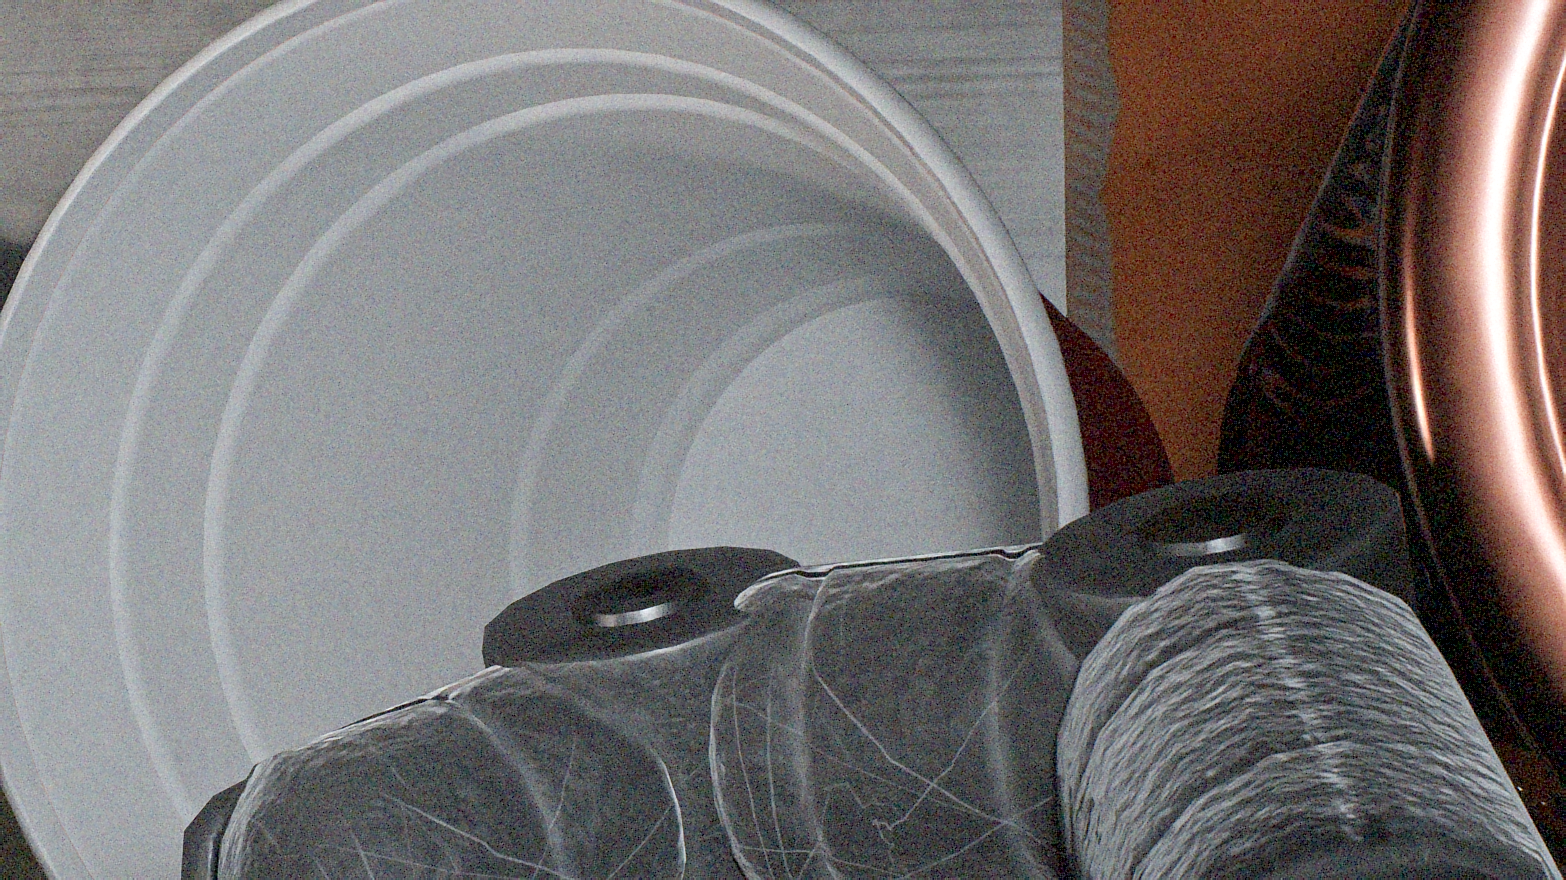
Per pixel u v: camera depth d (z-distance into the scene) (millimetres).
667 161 326
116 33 410
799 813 188
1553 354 223
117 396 306
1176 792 158
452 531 353
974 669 184
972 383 378
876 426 381
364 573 339
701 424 388
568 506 371
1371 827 147
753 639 190
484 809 187
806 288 377
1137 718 168
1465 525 224
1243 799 153
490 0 287
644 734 191
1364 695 160
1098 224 374
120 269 300
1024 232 378
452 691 193
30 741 298
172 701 310
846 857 188
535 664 193
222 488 319
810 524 384
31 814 294
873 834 187
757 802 189
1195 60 371
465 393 348
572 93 305
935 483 379
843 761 186
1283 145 368
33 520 301
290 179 304
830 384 383
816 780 187
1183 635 171
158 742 307
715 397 386
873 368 381
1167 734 163
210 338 312
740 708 189
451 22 291
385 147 307
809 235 355
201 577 318
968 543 378
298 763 189
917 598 188
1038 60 377
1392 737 156
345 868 185
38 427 300
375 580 341
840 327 383
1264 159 369
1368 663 165
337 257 317
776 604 191
